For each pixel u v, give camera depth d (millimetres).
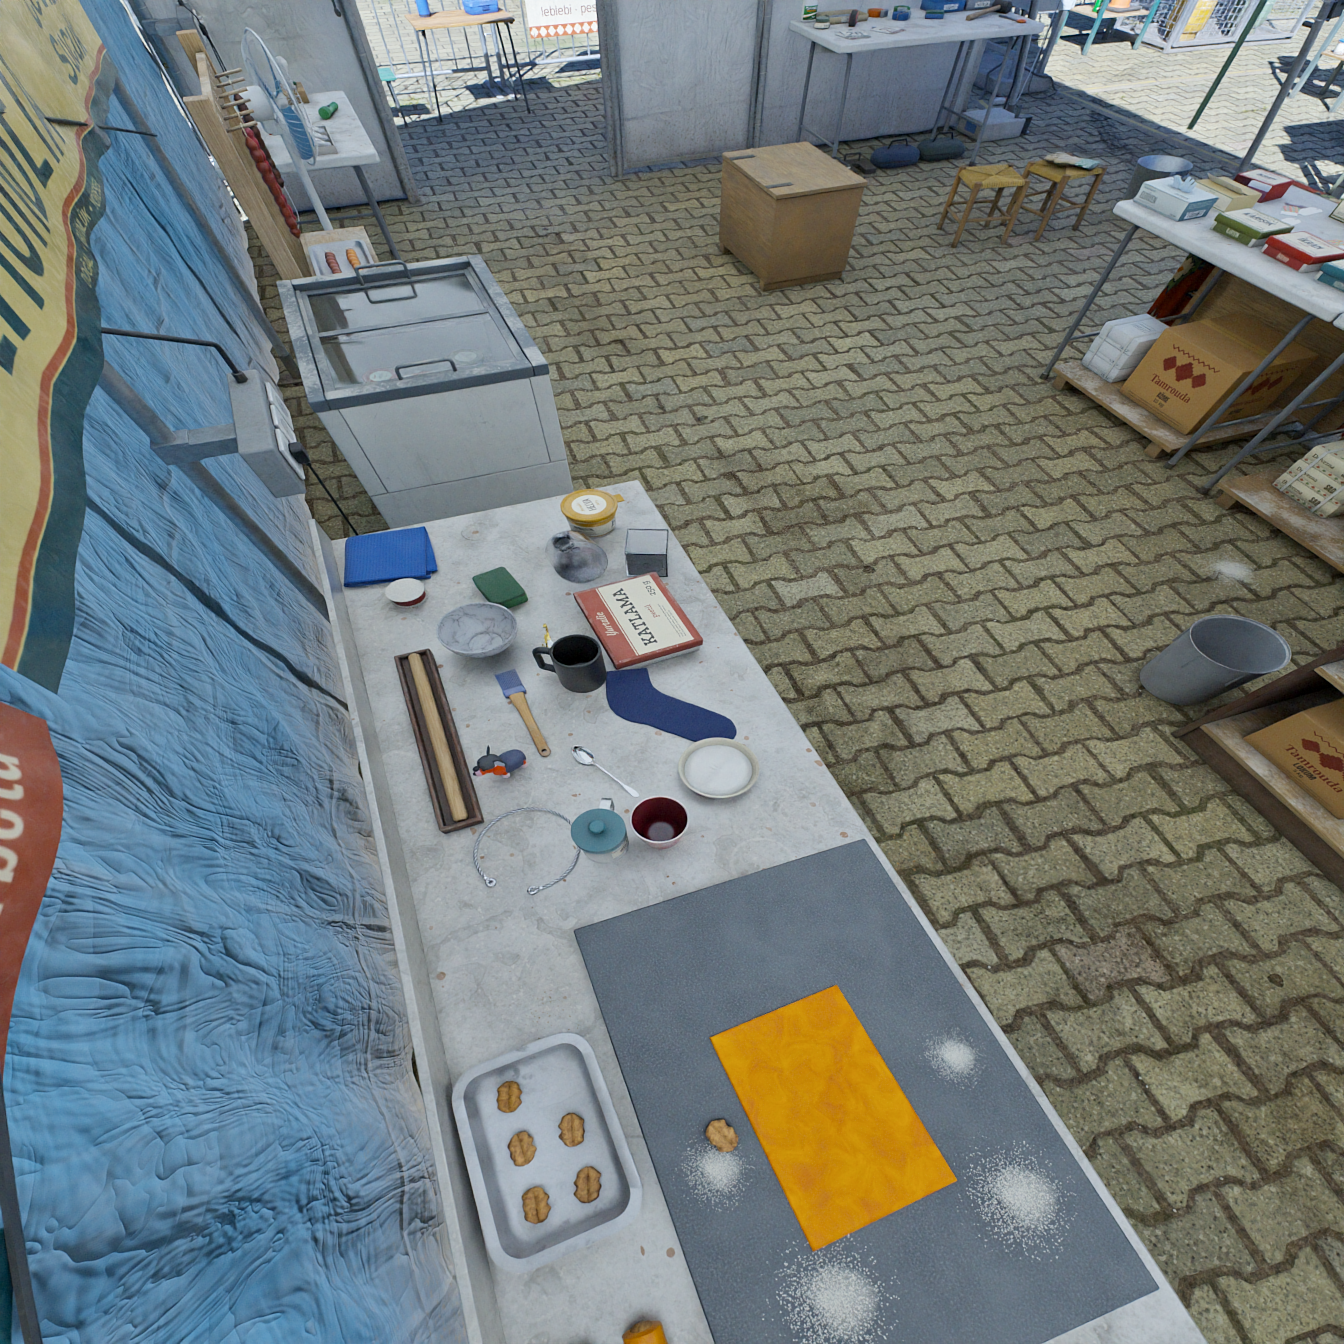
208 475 1429
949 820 1854
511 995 863
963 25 3777
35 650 714
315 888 1329
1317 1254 1342
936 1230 715
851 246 3831
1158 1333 686
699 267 3711
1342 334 2576
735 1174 741
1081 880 1756
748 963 861
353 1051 1245
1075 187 4242
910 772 1935
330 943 1294
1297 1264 1332
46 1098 640
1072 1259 702
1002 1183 736
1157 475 2675
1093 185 3692
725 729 1082
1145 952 1656
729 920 891
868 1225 717
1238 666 2009
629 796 1019
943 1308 681
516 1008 854
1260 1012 1585
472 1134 759
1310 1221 1369
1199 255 2283
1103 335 2844
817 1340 668
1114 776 1928
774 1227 716
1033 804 1881
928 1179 737
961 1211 723
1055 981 1619
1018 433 2841
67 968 729
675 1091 784
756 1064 797
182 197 2410
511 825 994
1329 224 2334
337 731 1825
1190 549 2440
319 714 1747
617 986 847
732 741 1040
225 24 3301
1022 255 3742
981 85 5276
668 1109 774
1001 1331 671
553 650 1066
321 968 1205
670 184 4331
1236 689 2093
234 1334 746
